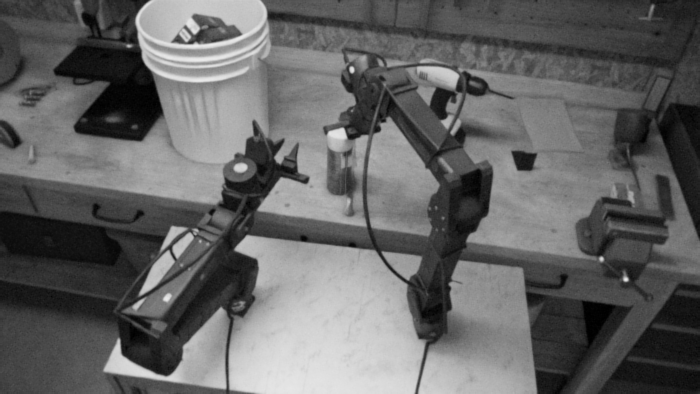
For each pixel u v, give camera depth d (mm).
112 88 1647
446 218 883
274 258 1302
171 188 1397
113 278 2027
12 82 1699
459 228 907
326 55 1753
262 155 1057
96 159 1462
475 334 1179
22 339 2061
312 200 1388
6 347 2034
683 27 1500
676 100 1685
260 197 1072
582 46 1587
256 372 1096
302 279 1262
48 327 2103
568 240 1329
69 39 1863
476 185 914
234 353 1123
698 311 1646
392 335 1169
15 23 1851
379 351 1141
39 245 2026
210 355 1117
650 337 1768
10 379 1946
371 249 1444
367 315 1201
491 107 1707
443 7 1577
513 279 1287
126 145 1507
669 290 1381
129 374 1079
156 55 1264
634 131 1492
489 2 1543
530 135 1610
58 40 1872
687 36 1544
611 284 1392
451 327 1189
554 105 1706
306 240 1448
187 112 1352
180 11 1432
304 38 1744
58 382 1948
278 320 1183
